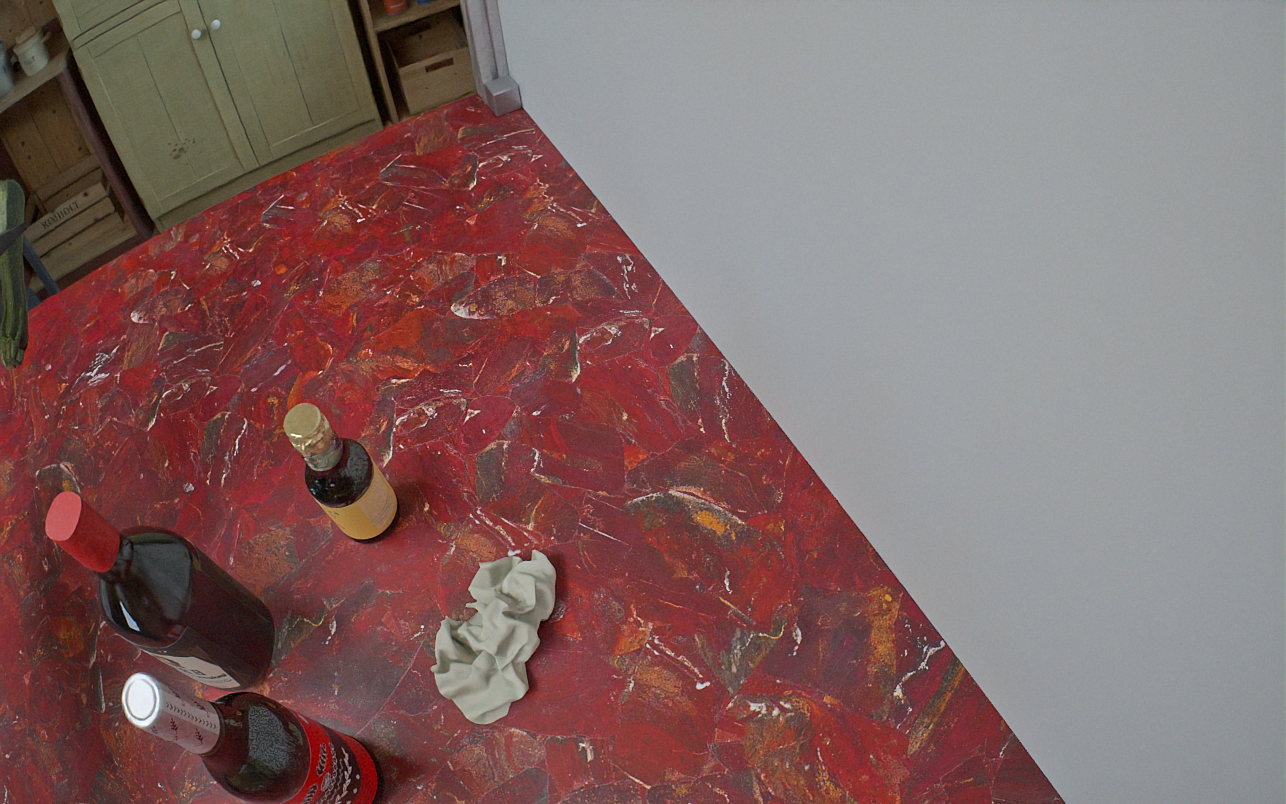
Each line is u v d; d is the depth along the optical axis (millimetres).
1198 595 232
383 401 631
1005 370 322
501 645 458
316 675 463
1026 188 266
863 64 327
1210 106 169
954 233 320
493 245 758
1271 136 150
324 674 465
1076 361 274
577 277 721
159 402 636
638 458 586
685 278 659
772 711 446
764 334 557
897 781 402
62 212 1991
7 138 1954
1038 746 385
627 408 618
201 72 1985
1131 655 283
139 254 798
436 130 912
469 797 408
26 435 606
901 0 283
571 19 646
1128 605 279
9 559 499
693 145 534
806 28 354
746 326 581
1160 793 268
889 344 408
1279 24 130
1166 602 253
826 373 491
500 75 923
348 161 882
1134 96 198
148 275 768
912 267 361
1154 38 179
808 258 453
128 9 1669
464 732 441
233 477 579
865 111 342
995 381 331
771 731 437
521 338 673
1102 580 294
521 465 585
